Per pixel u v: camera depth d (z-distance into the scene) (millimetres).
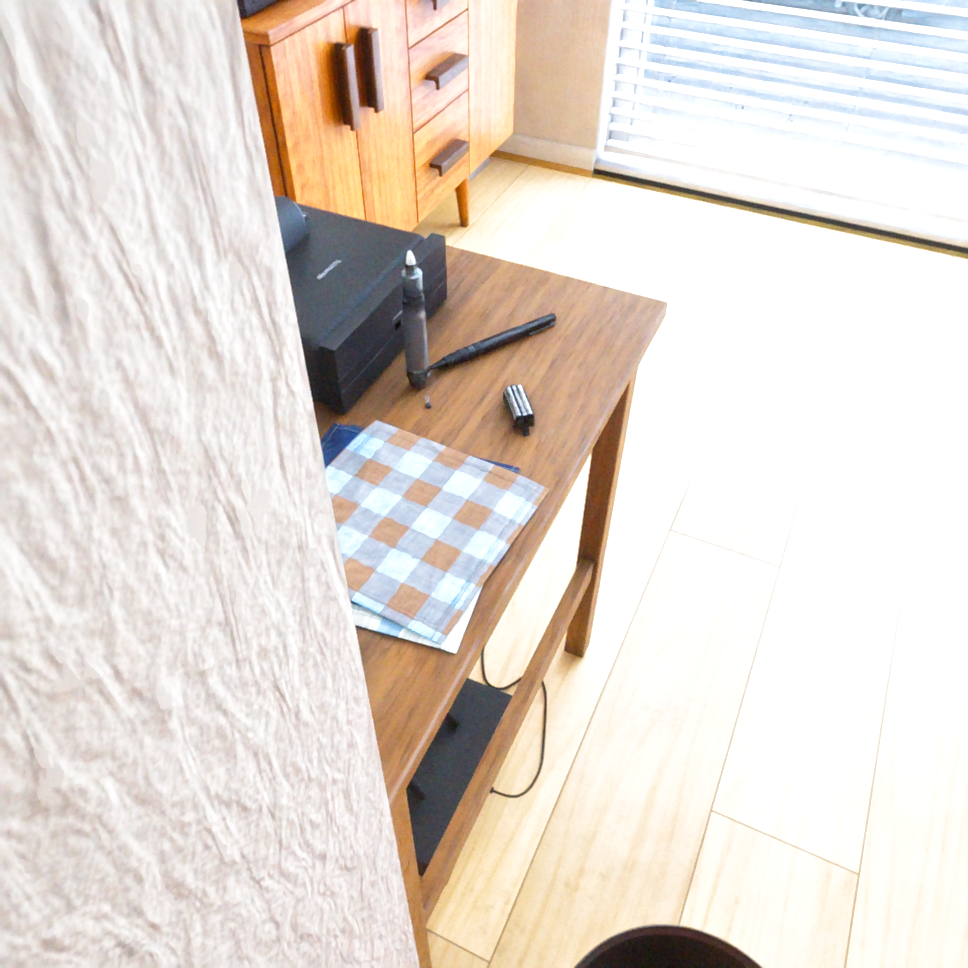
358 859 245
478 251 2090
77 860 118
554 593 1363
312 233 805
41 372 86
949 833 1098
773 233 2156
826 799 1128
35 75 75
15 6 71
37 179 79
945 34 1828
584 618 1204
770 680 1254
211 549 124
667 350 1813
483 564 616
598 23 2106
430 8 1555
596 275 2016
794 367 1774
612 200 2273
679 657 1281
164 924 148
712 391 1718
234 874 169
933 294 1966
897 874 1062
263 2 1226
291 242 785
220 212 103
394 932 319
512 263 907
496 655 1282
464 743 1126
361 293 736
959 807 1121
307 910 217
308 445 141
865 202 2121
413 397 752
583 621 1210
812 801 1126
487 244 2113
